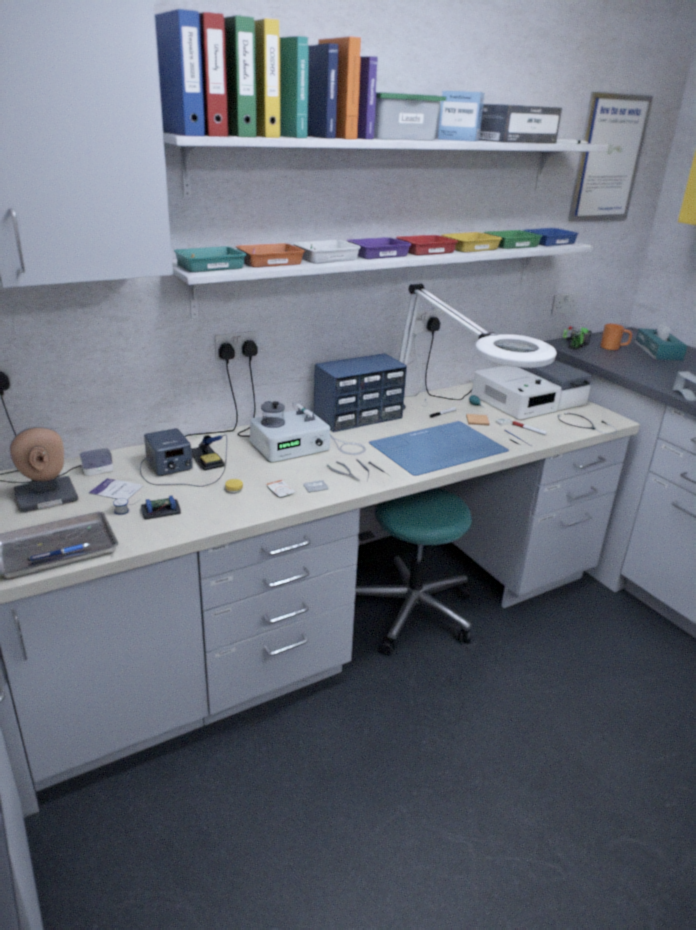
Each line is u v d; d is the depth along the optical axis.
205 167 1.982
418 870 1.800
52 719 1.806
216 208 2.046
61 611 1.686
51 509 1.866
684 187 2.879
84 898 1.701
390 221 2.363
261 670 2.125
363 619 2.668
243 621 2.002
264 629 2.058
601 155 2.708
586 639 2.621
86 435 2.135
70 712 1.826
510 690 2.373
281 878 1.766
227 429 2.365
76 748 1.886
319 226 2.237
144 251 1.701
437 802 1.978
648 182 2.913
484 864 1.822
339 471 2.112
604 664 2.506
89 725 1.876
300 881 1.761
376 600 2.773
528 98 2.437
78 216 1.594
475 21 2.215
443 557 3.059
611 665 2.503
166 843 1.835
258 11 1.882
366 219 2.313
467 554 2.909
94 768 2.028
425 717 2.252
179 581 1.827
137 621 1.813
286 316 2.313
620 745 2.186
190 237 2.043
